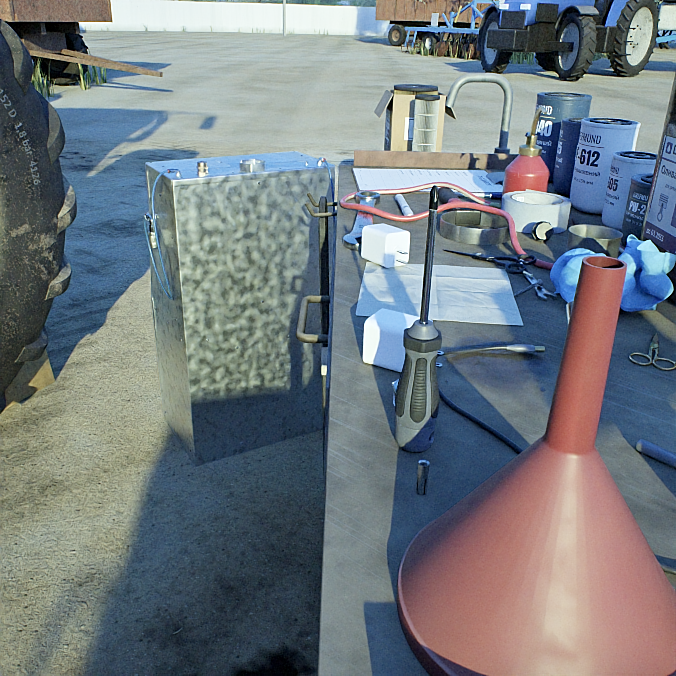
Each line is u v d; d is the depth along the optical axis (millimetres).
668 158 822
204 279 1750
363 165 1558
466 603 339
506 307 798
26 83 1877
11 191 1914
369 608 387
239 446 2014
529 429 561
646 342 722
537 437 551
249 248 1781
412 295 825
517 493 339
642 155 1079
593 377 312
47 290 2100
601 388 316
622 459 526
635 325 762
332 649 361
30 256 2011
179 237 1673
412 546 408
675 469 515
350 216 1156
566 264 789
